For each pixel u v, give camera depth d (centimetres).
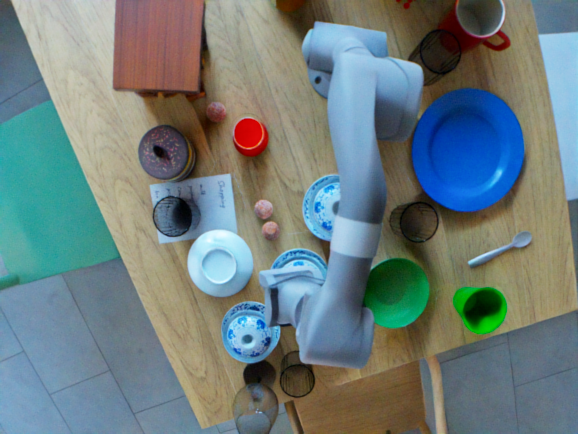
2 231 103.9
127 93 68.0
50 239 105.4
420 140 70.5
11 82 121.5
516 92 67.4
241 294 84.9
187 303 85.6
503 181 73.2
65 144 95.1
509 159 71.4
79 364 168.1
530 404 176.8
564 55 85.1
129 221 78.2
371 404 117.7
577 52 84.5
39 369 168.8
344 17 62.8
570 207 140.8
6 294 154.6
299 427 101.1
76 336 162.9
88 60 65.1
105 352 166.0
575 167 97.0
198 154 73.1
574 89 88.5
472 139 71.1
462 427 181.7
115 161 73.2
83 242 106.1
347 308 42.3
